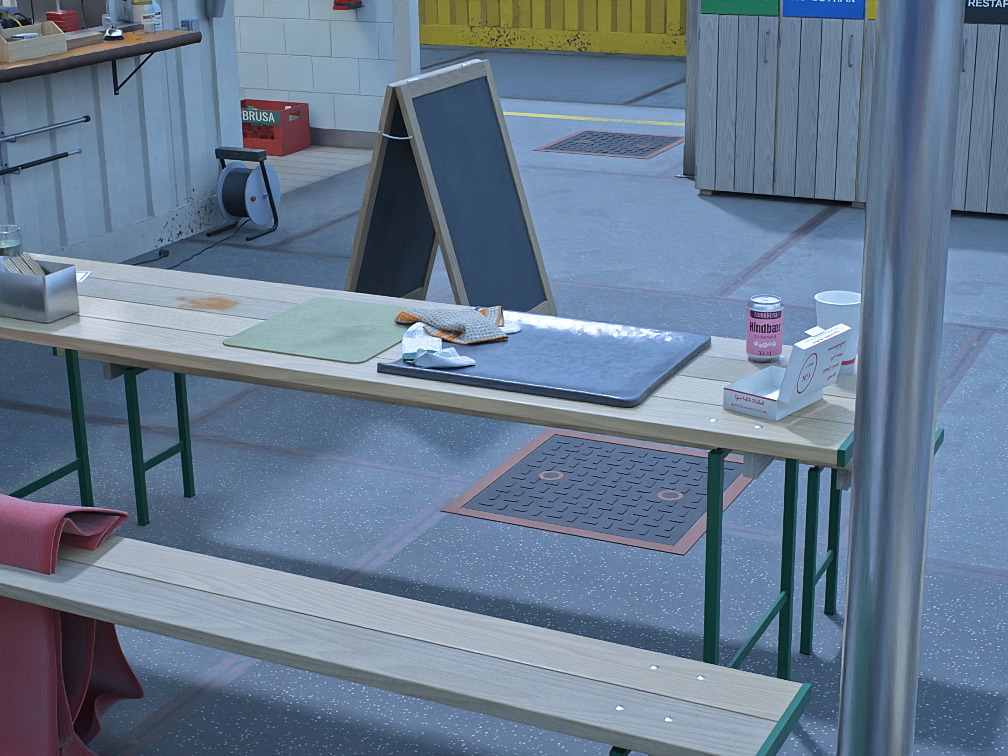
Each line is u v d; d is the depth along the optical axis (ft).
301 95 30.400
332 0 29.525
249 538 13.821
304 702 11.227
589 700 8.137
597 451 15.571
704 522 13.949
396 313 11.056
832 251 22.547
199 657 11.860
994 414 16.350
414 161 17.668
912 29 3.672
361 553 13.500
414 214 18.205
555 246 23.075
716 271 21.662
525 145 30.256
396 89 16.471
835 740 10.650
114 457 15.650
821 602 12.517
